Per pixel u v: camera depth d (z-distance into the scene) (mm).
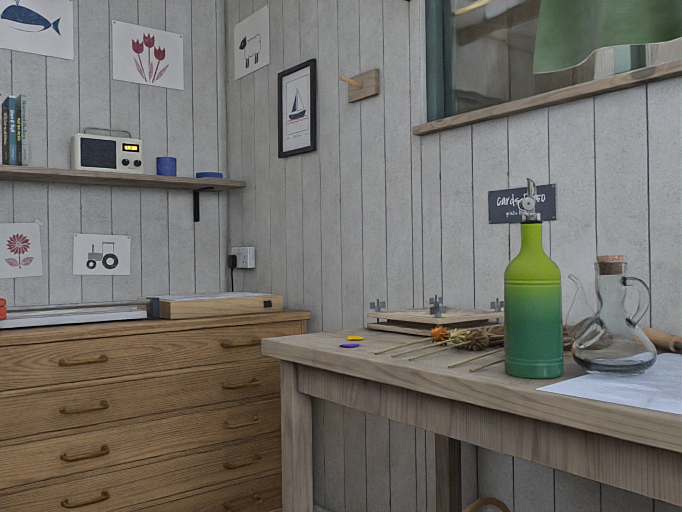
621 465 756
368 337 1364
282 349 1300
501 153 1585
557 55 1404
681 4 1189
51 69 2372
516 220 1545
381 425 1970
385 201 1946
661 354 1076
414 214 1841
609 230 1355
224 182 2542
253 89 2607
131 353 1846
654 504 1284
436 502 1650
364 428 2038
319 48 2222
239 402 2062
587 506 1403
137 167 2436
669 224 1253
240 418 2062
